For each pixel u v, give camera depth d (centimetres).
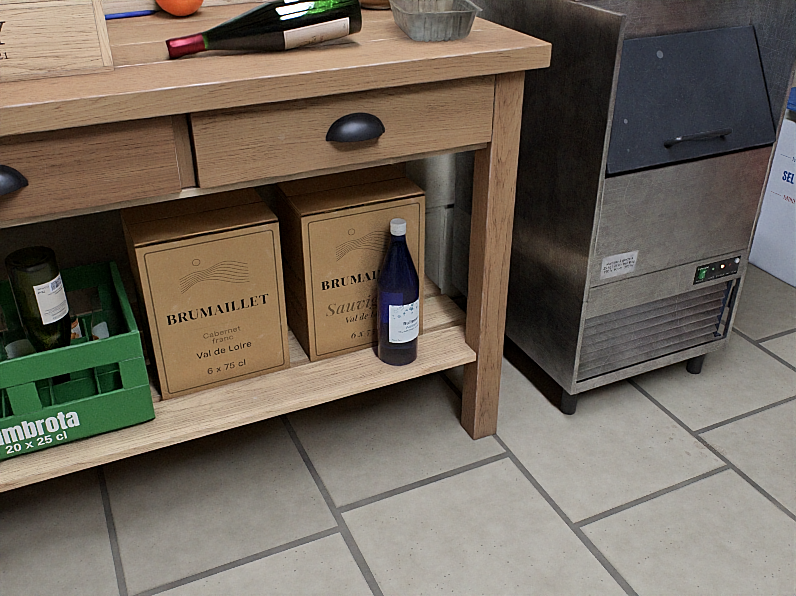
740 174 166.0
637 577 143.6
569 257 164.6
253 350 155.0
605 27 139.5
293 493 161.9
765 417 183.0
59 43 113.3
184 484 164.2
